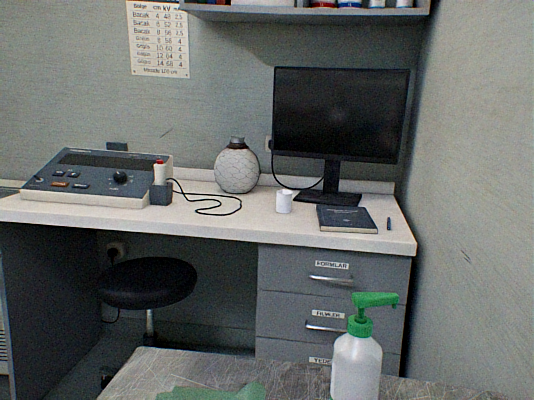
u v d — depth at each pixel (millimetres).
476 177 894
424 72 1555
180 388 613
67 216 1383
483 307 805
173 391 607
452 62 1181
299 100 1636
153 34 1803
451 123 1123
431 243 1220
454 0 1240
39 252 1688
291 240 1310
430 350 1161
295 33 1733
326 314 1391
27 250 1625
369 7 1573
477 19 1006
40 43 1876
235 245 2002
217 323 2121
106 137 1945
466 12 1103
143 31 1805
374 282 1342
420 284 1322
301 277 1370
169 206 1512
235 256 2017
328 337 1412
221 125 1864
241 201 1597
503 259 732
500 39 847
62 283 1842
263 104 1819
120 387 636
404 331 1529
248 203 1595
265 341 1446
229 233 1330
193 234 1346
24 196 1503
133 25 1804
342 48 1725
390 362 1406
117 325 2188
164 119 1890
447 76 1217
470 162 941
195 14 1613
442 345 1052
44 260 1719
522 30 751
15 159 2027
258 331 1440
